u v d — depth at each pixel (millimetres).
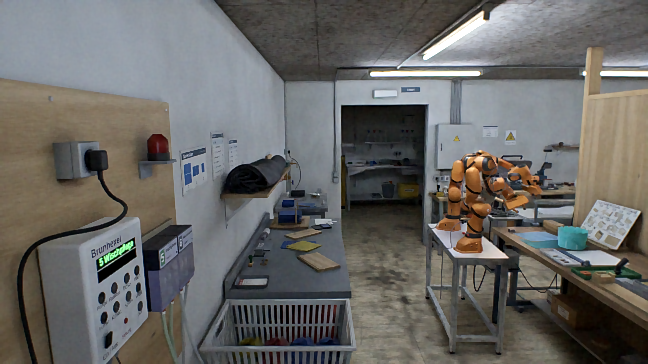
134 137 1022
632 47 3023
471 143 5199
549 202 3292
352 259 5002
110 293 744
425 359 2835
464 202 2923
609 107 2828
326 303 1916
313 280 2114
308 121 5281
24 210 635
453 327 2869
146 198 1089
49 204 696
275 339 1856
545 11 2069
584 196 3123
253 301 1917
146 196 1089
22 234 630
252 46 2880
